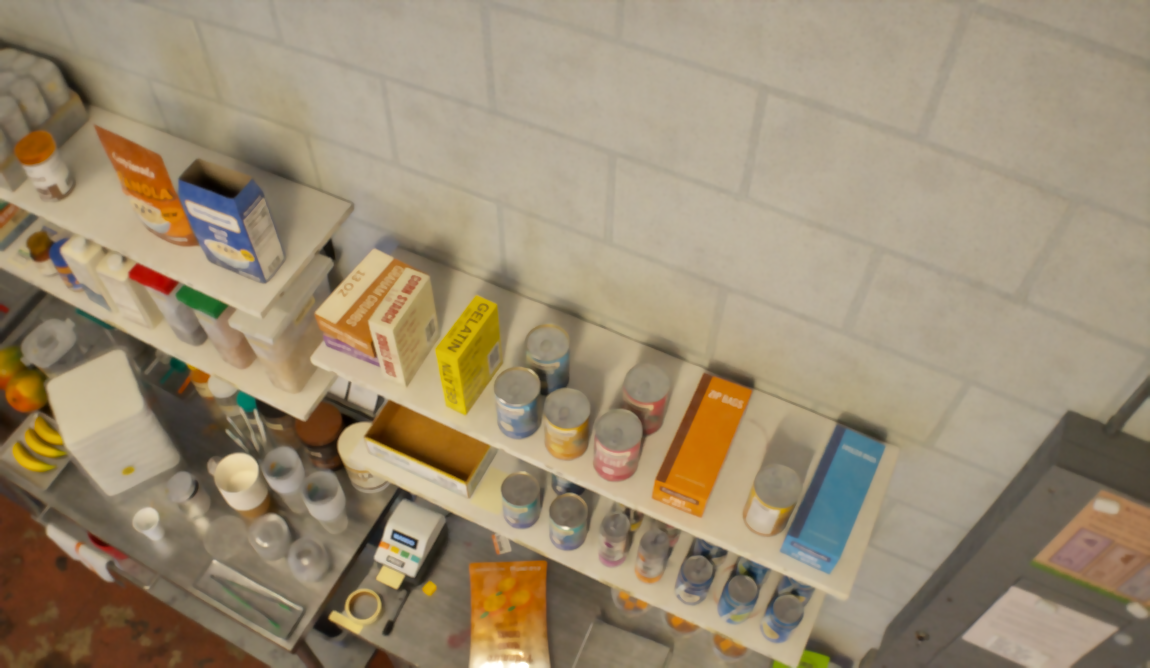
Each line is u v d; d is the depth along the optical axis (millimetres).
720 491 1571
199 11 1614
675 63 1233
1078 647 1613
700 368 1712
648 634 2371
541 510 1971
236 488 2472
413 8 1376
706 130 1295
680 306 1618
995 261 1217
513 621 2341
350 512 2538
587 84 1334
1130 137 987
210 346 2097
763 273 1457
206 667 3174
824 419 1647
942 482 1635
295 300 1856
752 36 1143
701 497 1494
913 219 1235
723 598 1758
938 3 990
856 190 1246
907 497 1720
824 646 2394
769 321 1536
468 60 1408
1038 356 1304
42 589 3331
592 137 1409
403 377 1667
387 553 2416
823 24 1082
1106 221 1084
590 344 1745
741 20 1133
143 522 2473
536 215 1616
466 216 1711
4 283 3051
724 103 1245
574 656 2342
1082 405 1331
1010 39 977
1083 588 1475
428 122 1560
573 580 2459
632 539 1930
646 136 1357
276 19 1539
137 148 1619
